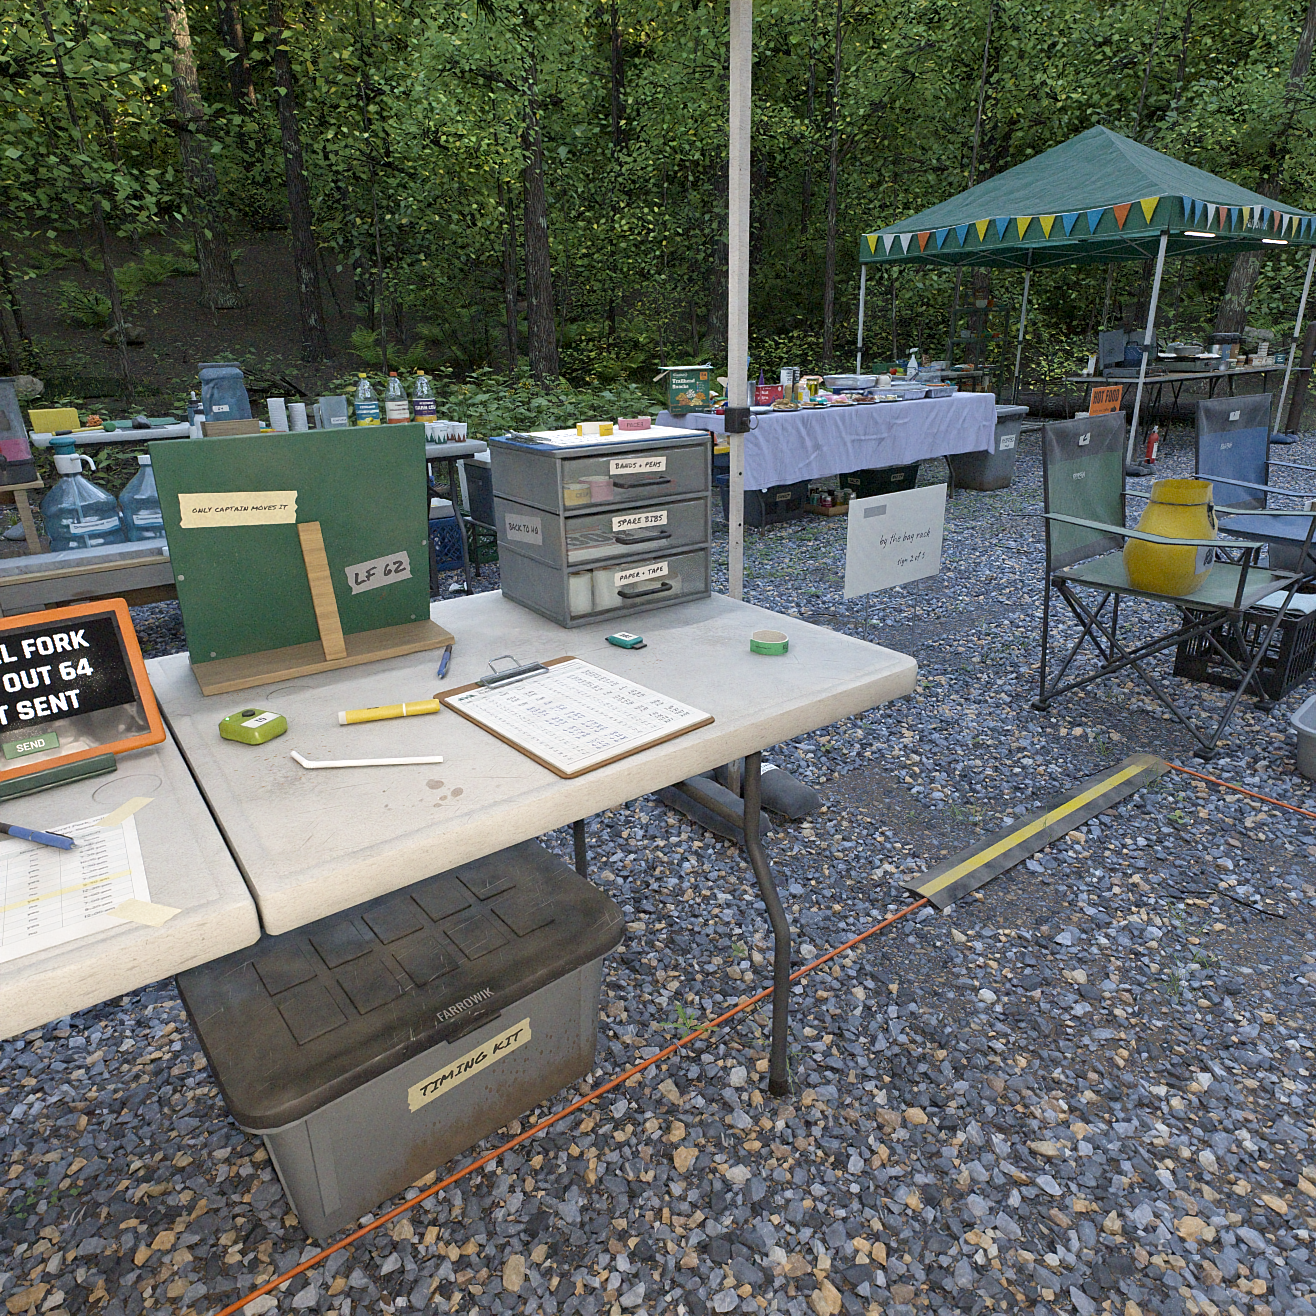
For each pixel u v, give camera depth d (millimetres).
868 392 6239
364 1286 1172
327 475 1232
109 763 973
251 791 928
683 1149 1345
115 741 995
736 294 1878
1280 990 1648
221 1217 1270
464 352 15607
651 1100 1432
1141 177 7137
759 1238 1211
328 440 1208
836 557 4815
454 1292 1162
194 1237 1235
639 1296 1145
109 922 719
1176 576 2587
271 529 1227
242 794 922
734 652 1297
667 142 15006
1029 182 8217
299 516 1239
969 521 5681
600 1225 1236
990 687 3070
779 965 1349
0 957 681
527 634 1400
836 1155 1332
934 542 2835
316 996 1244
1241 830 2152
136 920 720
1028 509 6017
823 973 1722
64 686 975
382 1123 1213
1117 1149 1331
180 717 1118
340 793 919
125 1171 1343
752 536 5374
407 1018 1205
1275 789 2337
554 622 1455
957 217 8273
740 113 1760
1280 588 2550
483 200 8863
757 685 1173
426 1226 1250
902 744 2652
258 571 1247
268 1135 1135
